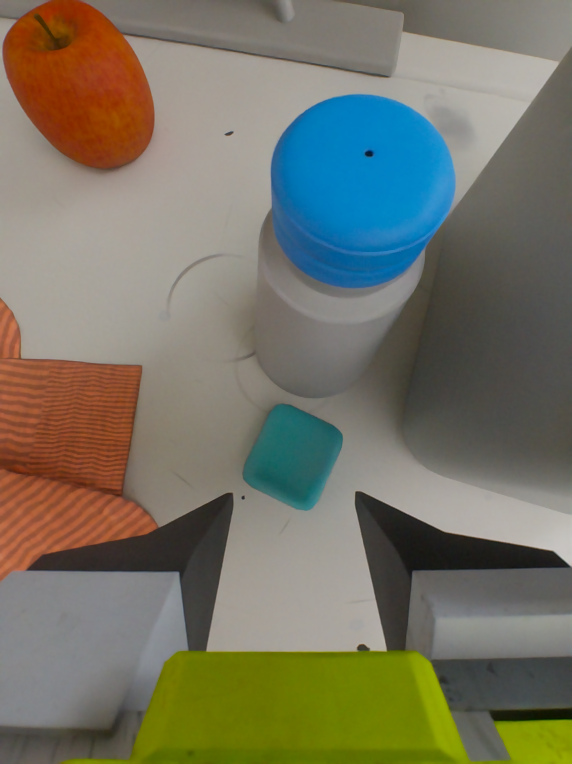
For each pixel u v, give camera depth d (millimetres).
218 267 176
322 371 121
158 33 200
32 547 140
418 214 60
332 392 154
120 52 144
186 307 171
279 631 143
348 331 89
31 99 142
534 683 55
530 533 153
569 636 58
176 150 189
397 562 77
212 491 154
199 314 170
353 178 60
